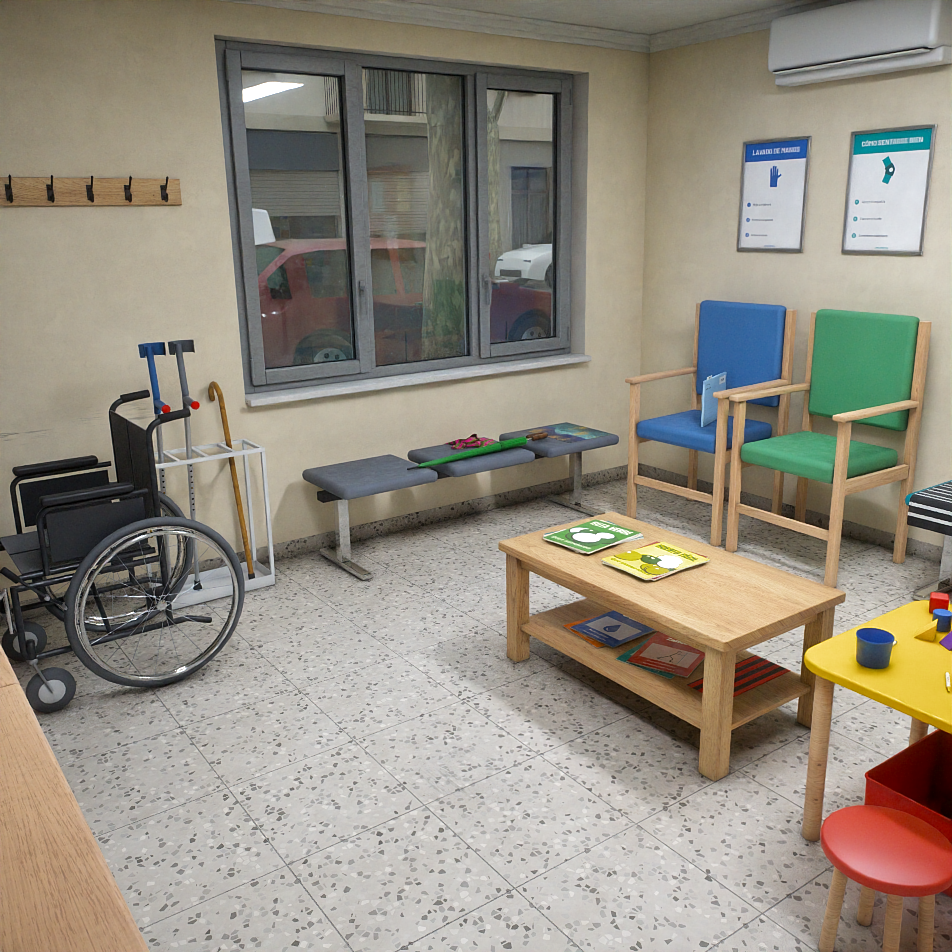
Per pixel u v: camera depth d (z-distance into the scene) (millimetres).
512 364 4858
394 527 4650
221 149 3767
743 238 4683
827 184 4261
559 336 5118
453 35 4273
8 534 3600
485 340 4822
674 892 2151
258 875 2231
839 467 3733
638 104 5012
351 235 4274
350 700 3036
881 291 4134
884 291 4123
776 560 4196
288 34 3828
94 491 2912
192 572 4071
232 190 3912
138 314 3712
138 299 3700
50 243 3472
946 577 3813
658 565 2914
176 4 3554
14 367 3488
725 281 4829
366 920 2081
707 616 2581
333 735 2831
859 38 3823
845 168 4175
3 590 2830
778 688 2785
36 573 2887
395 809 2471
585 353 5167
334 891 2173
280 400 4086
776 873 2208
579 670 3211
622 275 5207
